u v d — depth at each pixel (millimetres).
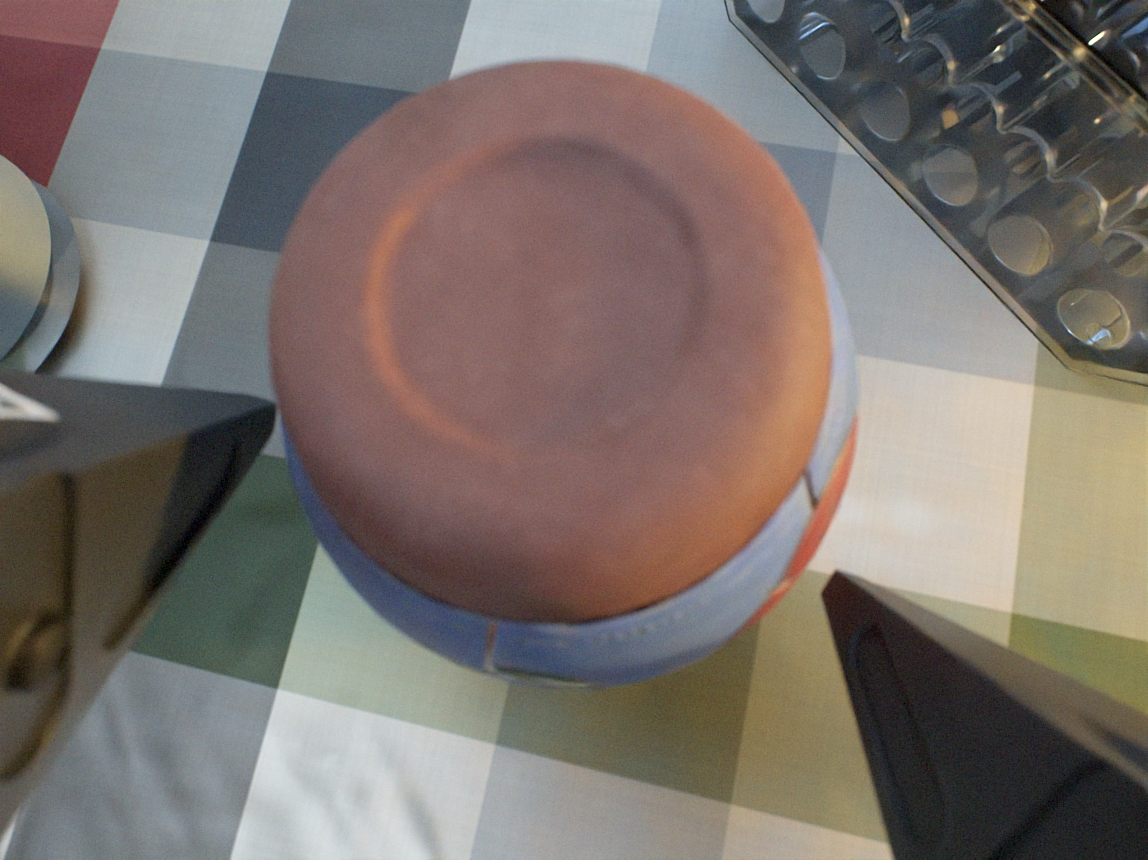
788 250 70
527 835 180
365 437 69
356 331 72
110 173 230
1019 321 196
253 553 200
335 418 70
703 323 69
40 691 56
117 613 71
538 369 71
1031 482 188
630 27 225
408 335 72
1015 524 186
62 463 53
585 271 72
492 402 70
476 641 85
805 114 214
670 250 72
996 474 189
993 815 72
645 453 67
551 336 71
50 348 208
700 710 183
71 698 64
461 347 72
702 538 69
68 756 193
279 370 73
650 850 177
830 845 174
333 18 235
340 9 236
